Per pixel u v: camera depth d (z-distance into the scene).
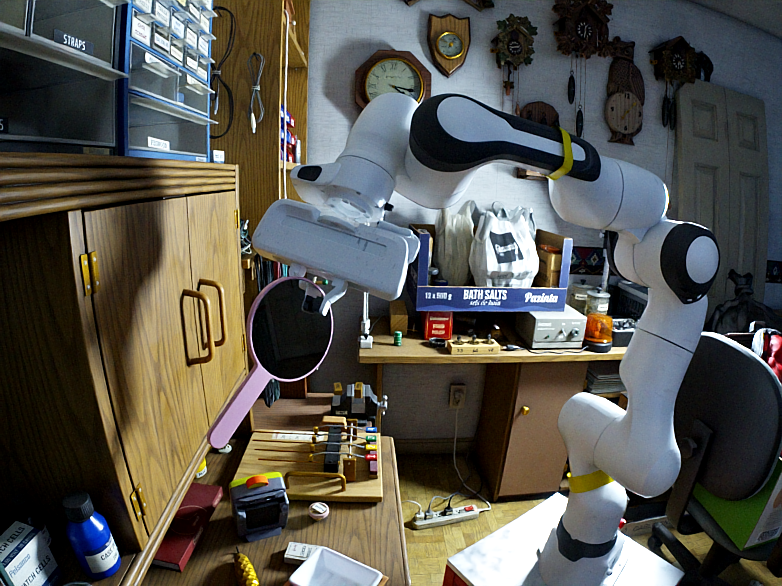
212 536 0.675
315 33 1.532
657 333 0.614
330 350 1.891
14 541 0.317
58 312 0.341
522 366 1.505
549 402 1.551
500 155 0.475
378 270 0.510
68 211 0.319
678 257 0.525
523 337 1.558
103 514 0.406
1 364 0.354
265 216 0.543
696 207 1.645
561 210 0.582
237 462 0.891
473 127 0.456
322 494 0.781
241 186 1.106
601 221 0.575
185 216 0.585
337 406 1.095
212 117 1.052
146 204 0.464
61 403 0.367
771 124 1.637
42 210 0.282
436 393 1.964
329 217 0.523
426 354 1.437
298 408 1.172
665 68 1.500
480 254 1.493
